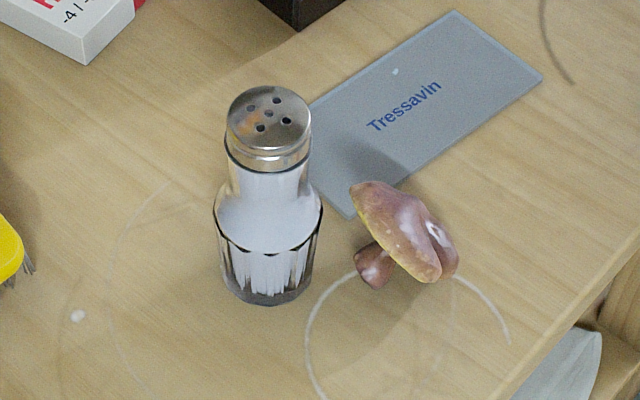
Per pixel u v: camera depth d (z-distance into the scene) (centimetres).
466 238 54.6
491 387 50.2
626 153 57.2
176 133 58.7
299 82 60.4
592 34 61.8
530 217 55.2
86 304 53.1
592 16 62.5
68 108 59.8
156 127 58.9
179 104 59.8
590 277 53.2
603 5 62.9
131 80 60.8
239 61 61.3
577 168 56.8
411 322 52.1
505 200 55.8
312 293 53.1
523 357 51.0
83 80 60.9
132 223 55.6
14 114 59.7
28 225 55.7
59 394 50.6
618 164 56.8
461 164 57.1
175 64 61.3
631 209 55.3
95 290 53.5
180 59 61.5
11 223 55.8
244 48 61.9
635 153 57.2
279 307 52.8
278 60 61.3
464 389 50.2
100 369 51.2
